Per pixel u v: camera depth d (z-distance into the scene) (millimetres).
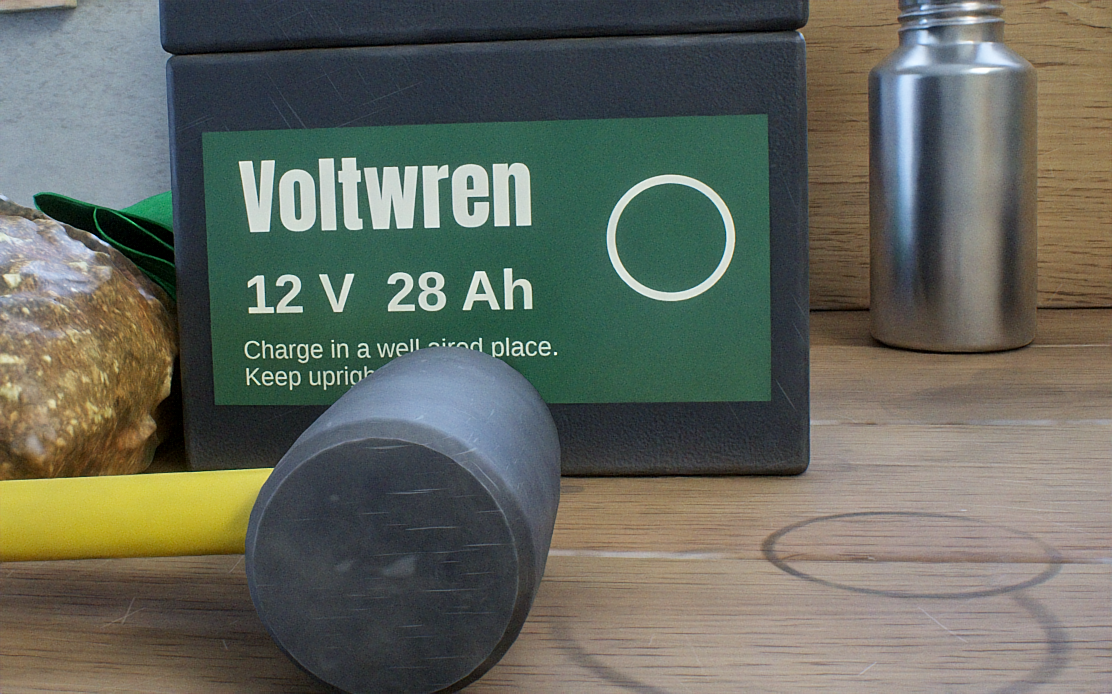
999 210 614
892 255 636
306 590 273
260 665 304
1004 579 336
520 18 433
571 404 444
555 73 434
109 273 450
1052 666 283
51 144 897
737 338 434
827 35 748
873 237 651
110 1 880
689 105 430
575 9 431
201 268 456
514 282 442
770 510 404
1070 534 368
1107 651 289
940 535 374
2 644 319
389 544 270
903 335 634
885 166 636
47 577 366
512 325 443
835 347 658
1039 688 273
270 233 451
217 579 361
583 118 435
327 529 272
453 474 267
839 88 750
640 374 439
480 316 444
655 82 431
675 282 435
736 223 431
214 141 450
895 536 375
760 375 434
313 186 448
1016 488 414
